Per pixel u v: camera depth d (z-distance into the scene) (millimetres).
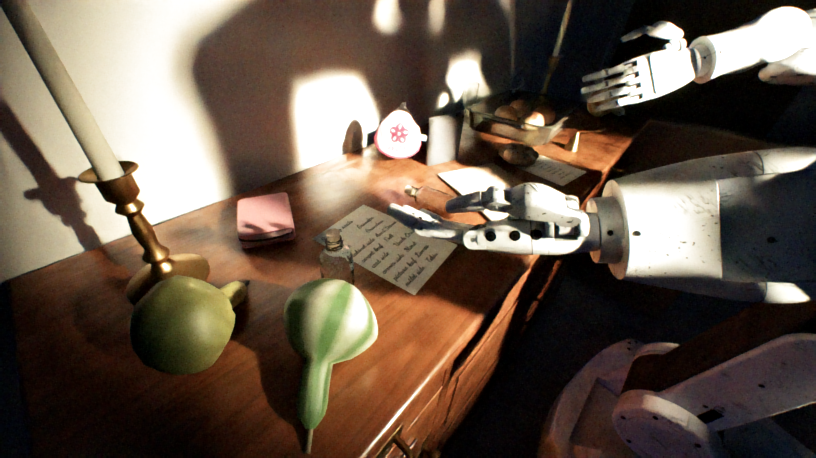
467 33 946
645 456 622
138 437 269
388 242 486
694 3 1923
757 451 627
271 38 544
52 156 407
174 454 260
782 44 485
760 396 474
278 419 283
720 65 520
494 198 210
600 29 1897
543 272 801
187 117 501
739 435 638
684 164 220
